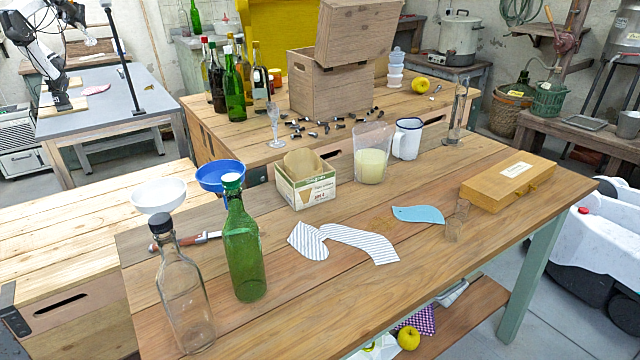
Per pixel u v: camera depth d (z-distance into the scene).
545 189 1.064
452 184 1.101
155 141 2.970
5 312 1.034
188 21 3.229
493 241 0.877
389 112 1.461
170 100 1.914
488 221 0.944
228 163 0.979
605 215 1.601
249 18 2.137
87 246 1.251
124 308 1.254
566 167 2.708
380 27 1.221
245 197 1.071
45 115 1.733
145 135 2.905
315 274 0.801
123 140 2.830
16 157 2.668
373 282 0.777
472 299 1.425
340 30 1.136
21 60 2.675
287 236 0.914
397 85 1.733
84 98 1.934
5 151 2.615
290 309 0.723
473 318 1.350
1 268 1.170
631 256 1.415
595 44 2.760
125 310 1.260
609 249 1.488
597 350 1.461
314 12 2.246
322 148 1.267
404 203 1.023
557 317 1.598
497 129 3.053
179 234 0.933
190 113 1.579
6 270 1.162
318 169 1.046
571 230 1.642
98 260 1.190
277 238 0.909
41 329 1.121
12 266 1.177
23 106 2.653
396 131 1.210
